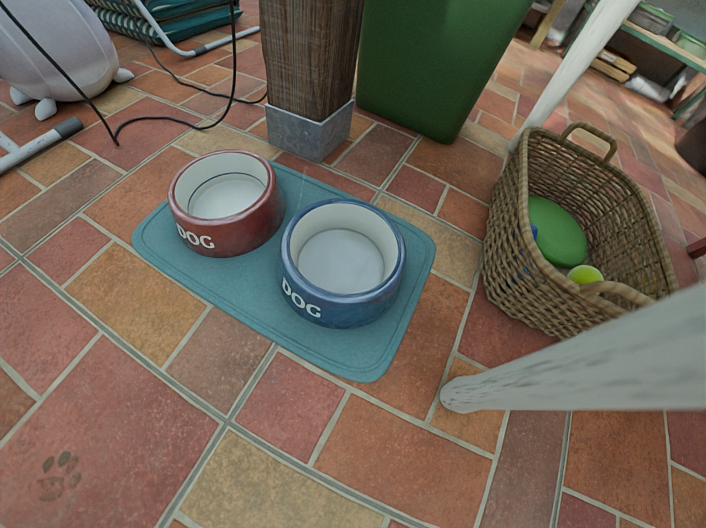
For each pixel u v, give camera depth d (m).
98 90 0.517
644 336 0.108
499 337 0.402
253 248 0.399
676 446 0.354
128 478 0.243
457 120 0.554
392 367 0.357
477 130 0.694
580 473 0.318
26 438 0.237
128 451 0.255
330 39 0.330
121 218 0.393
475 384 0.265
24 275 0.320
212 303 0.355
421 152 0.590
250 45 0.763
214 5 0.752
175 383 0.301
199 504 0.245
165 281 0.358
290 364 0.338
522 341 0.405
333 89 0.415
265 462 0.278
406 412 0.331
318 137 0.462
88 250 0.357
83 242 0.362
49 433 0.245
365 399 0.333
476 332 0.400
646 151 0.938
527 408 0.200
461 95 0.502
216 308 0.354
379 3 0.423
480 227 0.507
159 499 0.240
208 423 0.286
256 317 0.356
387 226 0.383
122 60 0.634
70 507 0.219
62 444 0.243
